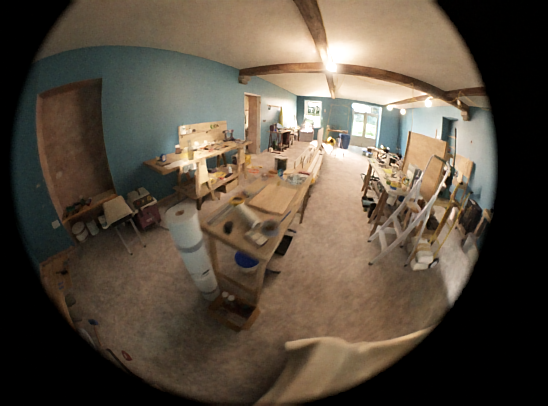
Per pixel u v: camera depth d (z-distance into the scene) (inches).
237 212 41.34
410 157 65.38
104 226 57.43
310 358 8.31
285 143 266.50
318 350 9.60
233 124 152.11
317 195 108.57
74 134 42.10
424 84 54.71
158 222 70.46
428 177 41.66
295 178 58.04
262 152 221.88
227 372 10.62
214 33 61.88
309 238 68.14
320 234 69.97
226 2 35.43
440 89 43.36
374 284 34.38
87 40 20.50
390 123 238.56
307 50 82.20
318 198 104.43
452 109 49.52
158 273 43.92
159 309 28.61
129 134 67.15
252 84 167.72
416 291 18.39
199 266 29.84
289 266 53.19
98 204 52.79
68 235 30.04
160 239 62.92
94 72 36.76
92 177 56.90
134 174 73.73
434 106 88.85
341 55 77.64
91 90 45.48
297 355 11.04
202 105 112.31
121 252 47.32
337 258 53.33
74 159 44.18
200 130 110.32
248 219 35.29
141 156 76.67
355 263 48.07
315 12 34.59
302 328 26.28
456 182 41.77
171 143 95.07
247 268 47.65
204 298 37.93
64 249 24.08
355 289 35.81
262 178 61.16
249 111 204.83
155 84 73.64
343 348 8.08
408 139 68.47
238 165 122.50
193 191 94.38
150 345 12.65
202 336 23.05
